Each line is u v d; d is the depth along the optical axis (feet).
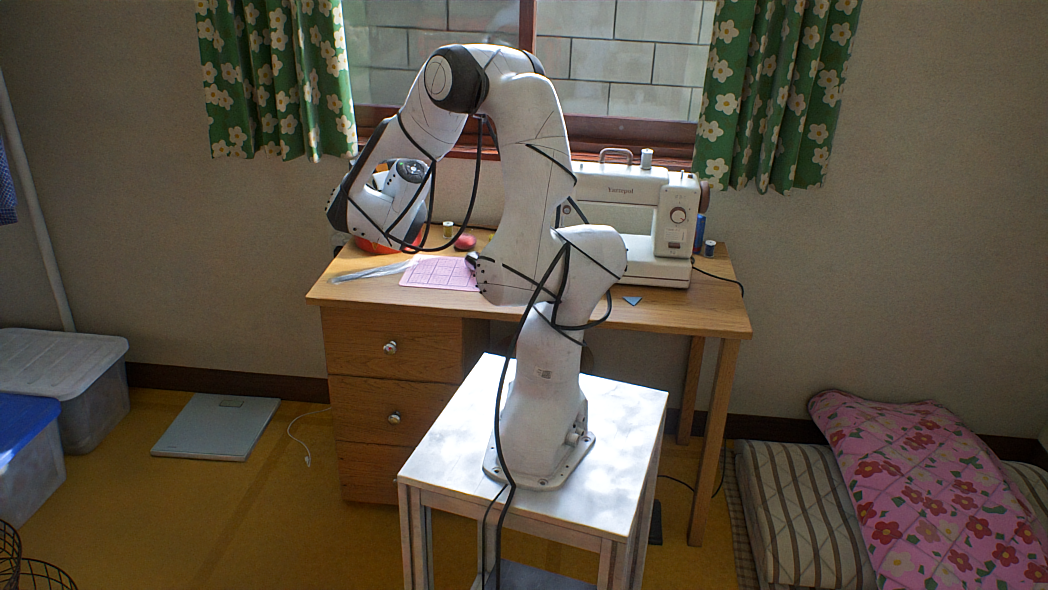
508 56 3.926
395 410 6.412
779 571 6.144
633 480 4.039
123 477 7.264
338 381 6.322
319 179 7.209
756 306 7.439
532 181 3.686
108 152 7.266
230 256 7.681
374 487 6.837
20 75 6.984
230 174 7.263
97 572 6.265
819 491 6.857
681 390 7.966
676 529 6.980
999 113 6.410
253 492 7.165
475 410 4.523
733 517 7.118
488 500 3.870
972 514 5.993
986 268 7.057
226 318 8.035
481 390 4.706
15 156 7.184
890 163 6.681
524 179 3.696
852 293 7.288
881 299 7.291
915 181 6.736
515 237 3.664
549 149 3.692
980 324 7.325
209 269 7.773
